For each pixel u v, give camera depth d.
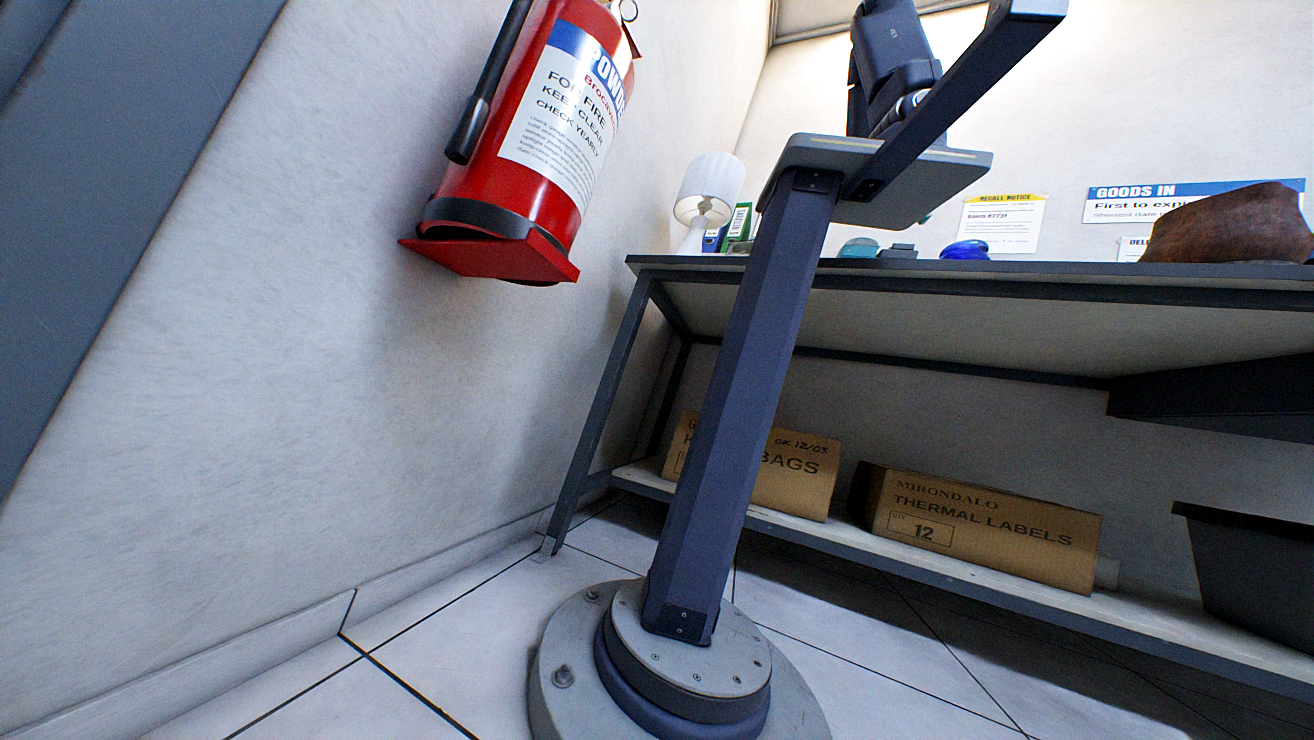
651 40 0.680
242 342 0.269
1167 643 0.507
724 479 0.410
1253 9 1.017
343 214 0.305
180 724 0.285
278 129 0.256
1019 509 0.658
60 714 0.234
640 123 0.728
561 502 0.698
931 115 0.350
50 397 0.196
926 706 0.475
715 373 0.467
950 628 0.713
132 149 0.198
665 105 0.809
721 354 0.470
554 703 0.332
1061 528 0.630
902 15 0.525
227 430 0.275
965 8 1.319
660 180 0.898
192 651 0.292
